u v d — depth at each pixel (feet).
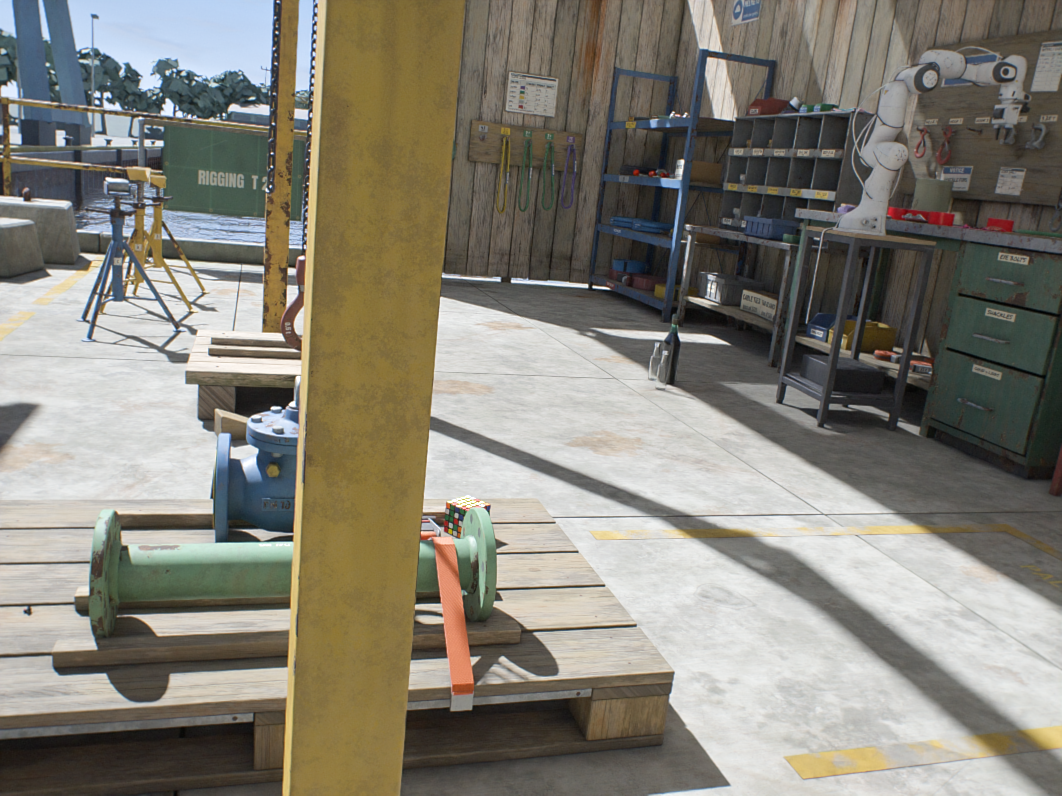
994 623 7.038
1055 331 10.699
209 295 17.986
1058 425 11.037
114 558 4.496
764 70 20.696
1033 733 5.540
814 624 6.692
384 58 2.125
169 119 22.151
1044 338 10.795
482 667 4.741
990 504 10.047
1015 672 6.290
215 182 21.921
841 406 14.218
